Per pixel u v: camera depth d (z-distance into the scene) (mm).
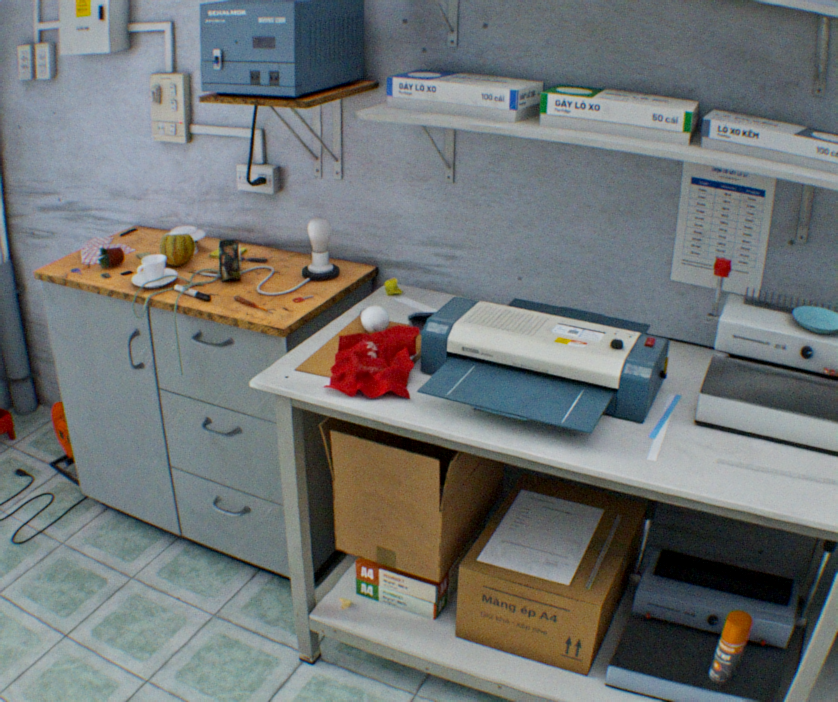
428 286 2236
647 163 1864
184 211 2493
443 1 1910
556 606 1781
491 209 2075
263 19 1744
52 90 2549
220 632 2173
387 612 2020
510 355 1668
